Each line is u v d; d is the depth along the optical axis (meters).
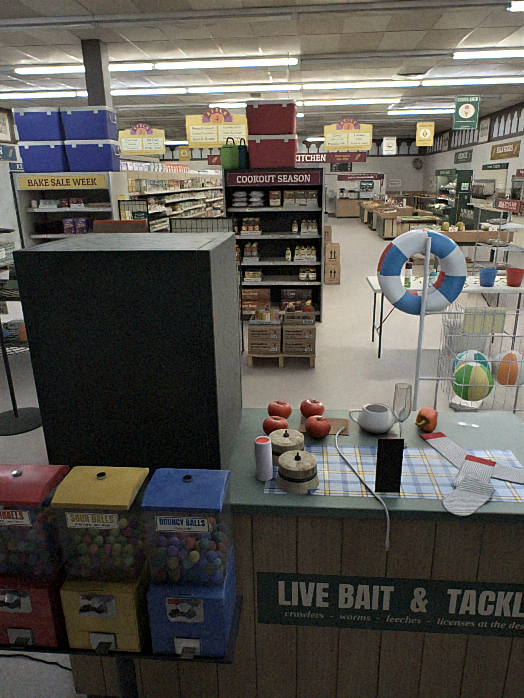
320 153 23.727
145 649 1.217
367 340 5.843
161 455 1.469
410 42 7.646
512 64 9.260
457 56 8.094
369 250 13.217
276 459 1.609
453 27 6.923
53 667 1.950
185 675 1.683
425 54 8.118
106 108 6.194
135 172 9.001
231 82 10.504
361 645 1.582
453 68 9.508
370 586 1.507
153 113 15.006
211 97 12.331
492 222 7.483
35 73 9.343
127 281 1.311
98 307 1.340
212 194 13.776
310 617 1.562
